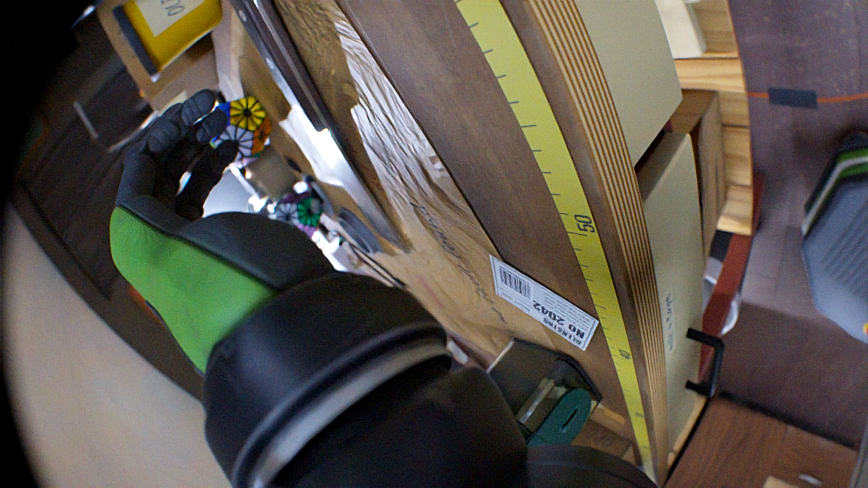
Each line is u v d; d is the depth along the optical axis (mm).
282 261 62
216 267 55
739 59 376
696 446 1465
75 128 882
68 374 801
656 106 150
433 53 105
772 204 760
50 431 490
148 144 91
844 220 427
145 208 68
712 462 1362
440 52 103
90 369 1017
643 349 176
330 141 216
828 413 1046
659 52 143
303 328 51
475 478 52
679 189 191
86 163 1045
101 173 1153
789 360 1093
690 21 340
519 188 141
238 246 57
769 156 669
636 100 135
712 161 479
